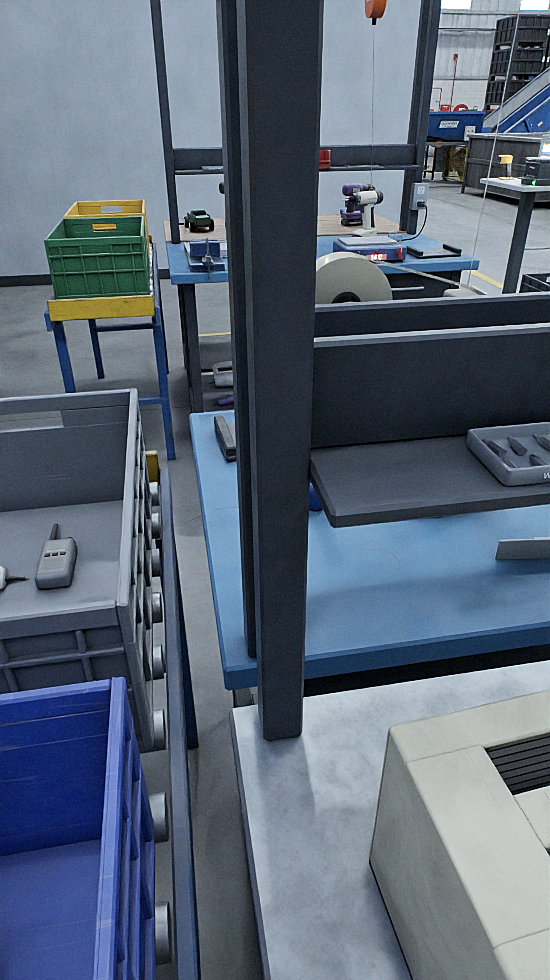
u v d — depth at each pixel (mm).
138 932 454
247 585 637
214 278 2391
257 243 353
